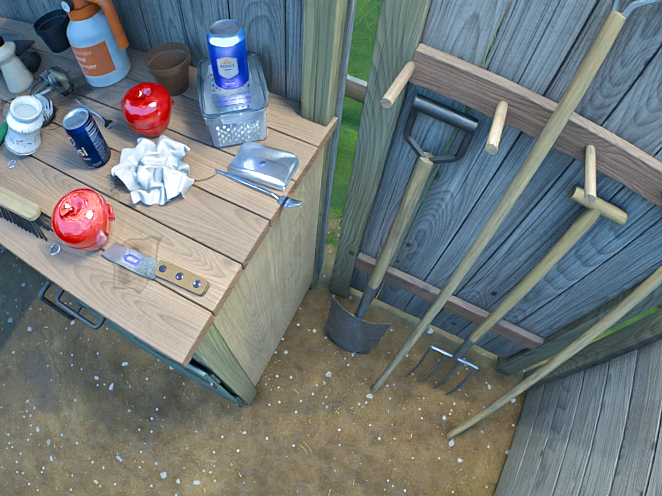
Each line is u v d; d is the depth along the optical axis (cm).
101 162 73.5
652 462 68.2
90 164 72.7
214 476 131.5
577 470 93.0
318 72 70.7
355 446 139.5
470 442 141.7
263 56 77.9
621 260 78.6
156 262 66.5
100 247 66.1
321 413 143.8
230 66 66.7
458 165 81.4
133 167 72.9
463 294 123.0
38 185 72.6
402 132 81.1
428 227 103.7
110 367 144.6
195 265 67.6
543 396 133.3
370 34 222.9
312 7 59.3
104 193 72.8
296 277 122.2
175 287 65.7
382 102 57.7
